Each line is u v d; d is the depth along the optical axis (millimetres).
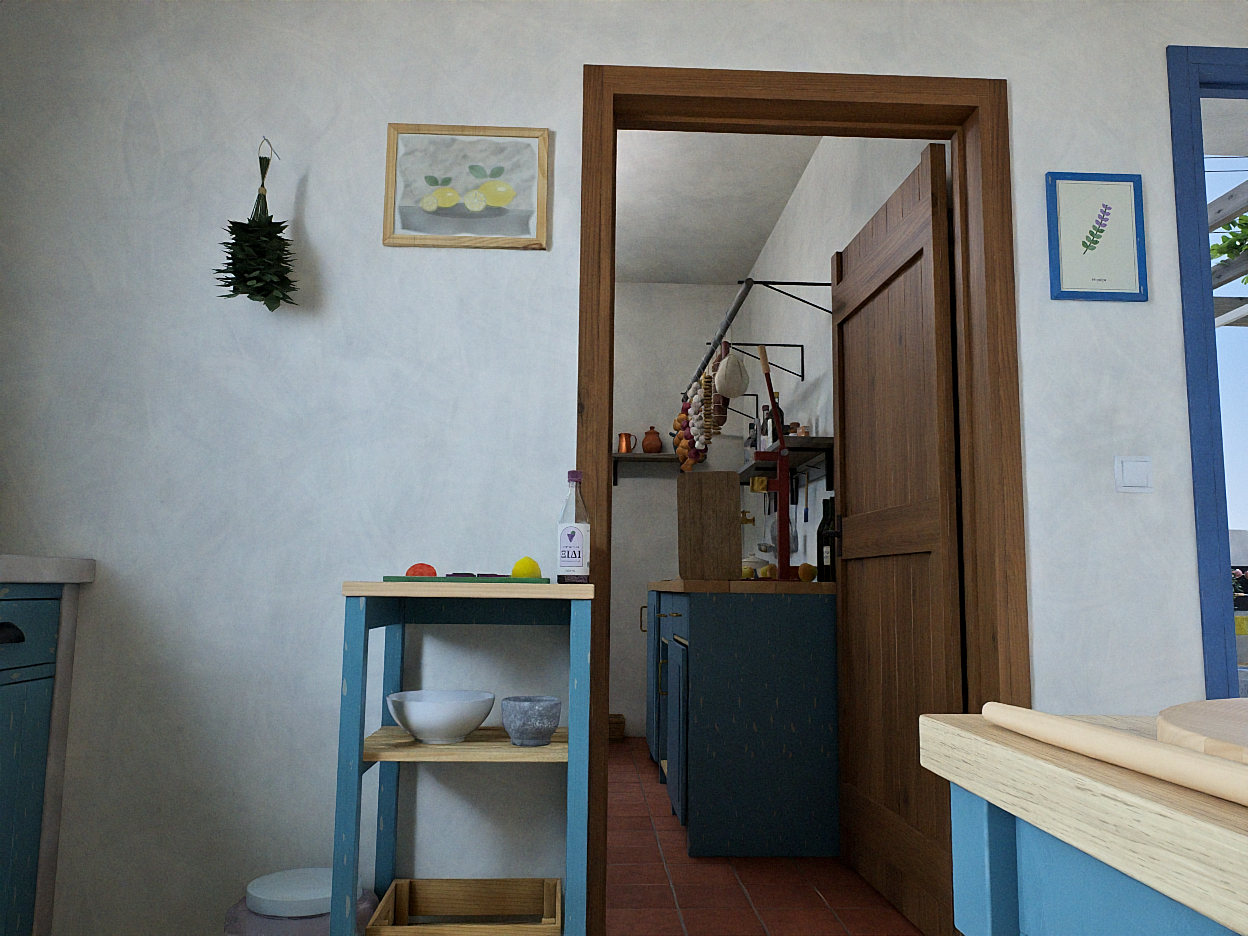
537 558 2046
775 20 2223
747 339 5643
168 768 1960
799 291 4284
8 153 2104
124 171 2111
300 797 1965
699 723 3096
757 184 4372
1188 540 2114
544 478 2068
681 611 3380
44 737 1878
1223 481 2121
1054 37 2249
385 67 2167
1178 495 2125
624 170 4242
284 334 2082
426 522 2045
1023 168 2205
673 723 3363
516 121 2165
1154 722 718
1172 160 2224
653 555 5603
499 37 2188
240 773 1965
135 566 2007
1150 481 2117
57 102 2124
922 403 2441
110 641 1986
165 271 2087
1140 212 2187
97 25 2150
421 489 2053
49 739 1898
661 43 2204
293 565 2022
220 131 2132
